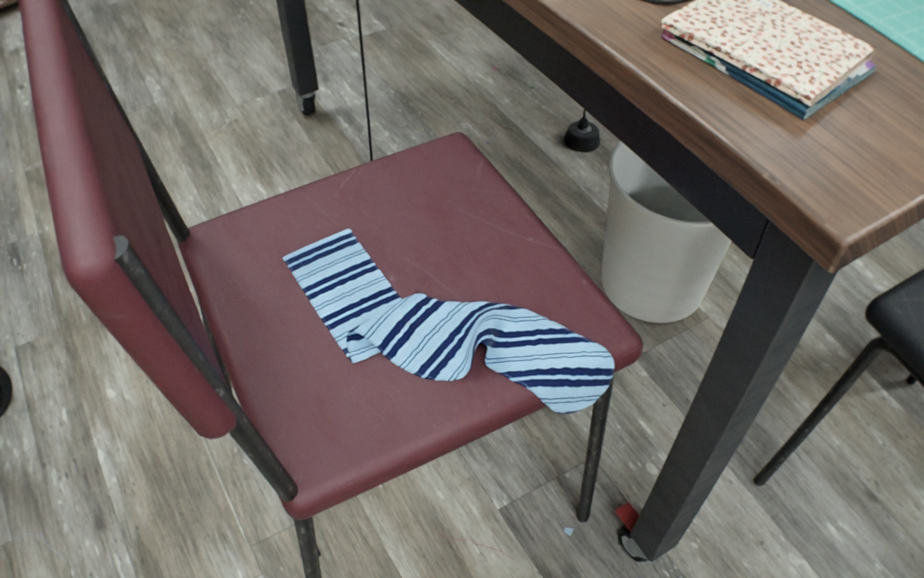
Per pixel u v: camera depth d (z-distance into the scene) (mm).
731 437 735
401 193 905
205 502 1155
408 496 1159
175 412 1260
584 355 748
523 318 779
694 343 1330
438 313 782
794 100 518
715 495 1145
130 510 1146
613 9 614
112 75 1924
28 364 1328
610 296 1383
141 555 1099
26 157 1717
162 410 1263
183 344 459
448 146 959
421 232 863
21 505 1148
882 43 590
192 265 842
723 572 1066
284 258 840
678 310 1327
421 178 922
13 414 1259
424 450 697
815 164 486
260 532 1124
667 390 1270
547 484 1167
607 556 1090
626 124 675
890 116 523
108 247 387
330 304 796
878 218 453
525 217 875
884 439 1193
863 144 500
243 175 1640
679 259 1201
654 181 1358
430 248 847
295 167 1651
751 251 594
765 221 565
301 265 832
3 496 1158
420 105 1784
